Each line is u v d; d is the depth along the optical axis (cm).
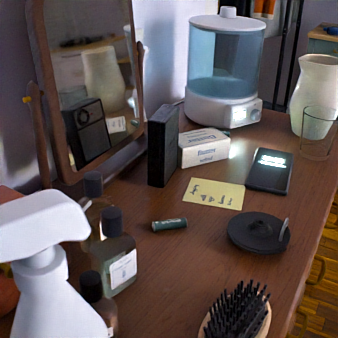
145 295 47.4
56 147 56.5
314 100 80.5
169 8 93.4
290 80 259.0
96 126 63.4
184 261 52.6
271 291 48.3
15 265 24.8
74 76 56.9
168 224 57.3
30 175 67.7
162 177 66.3
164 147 63.5
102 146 65.7
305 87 81.2
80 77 58.1
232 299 43.6
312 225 59.8
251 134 87.2
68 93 56.3
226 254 53.9
